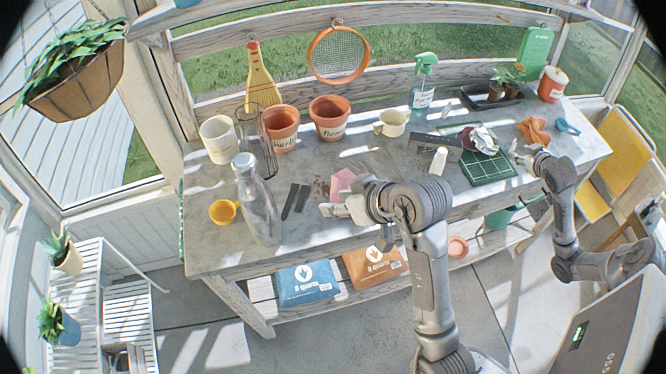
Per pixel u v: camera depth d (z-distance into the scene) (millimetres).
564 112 1023
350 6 740
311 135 921
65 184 1256
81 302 830
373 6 754
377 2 753
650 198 1226
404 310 1488
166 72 719
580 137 937
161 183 1166
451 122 955
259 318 1134
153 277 1586
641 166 1323
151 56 763
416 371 477
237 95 874
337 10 741
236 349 1376
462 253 1411
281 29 745
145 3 548
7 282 626
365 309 1500
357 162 856
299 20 738
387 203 452
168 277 1591
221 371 1304
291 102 950
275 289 1344
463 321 1432
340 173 833
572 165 556
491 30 3464
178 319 1451
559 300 1435
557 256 710
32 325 742
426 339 450
